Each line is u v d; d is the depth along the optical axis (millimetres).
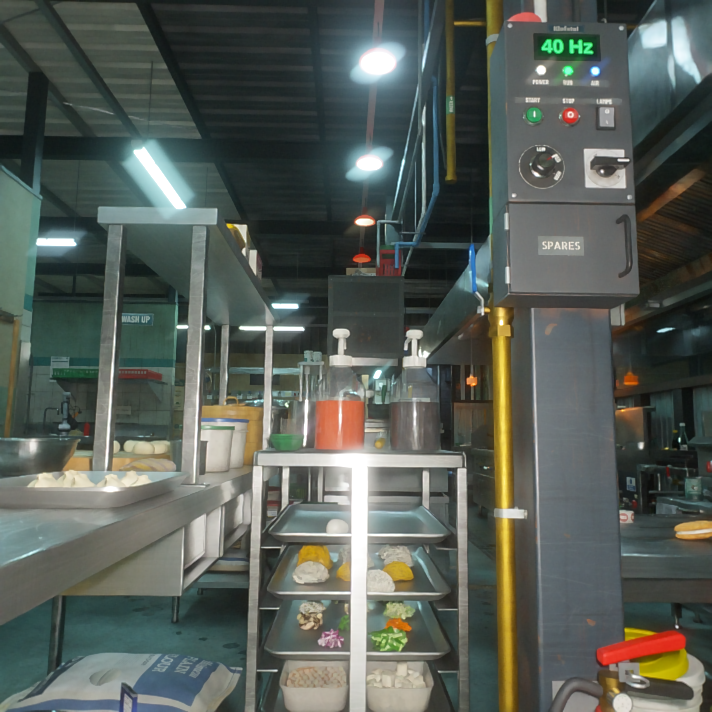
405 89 4539
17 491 646
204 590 3601
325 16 3759
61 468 1169
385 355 3805
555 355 993
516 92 945
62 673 1502
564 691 823
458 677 1205
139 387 6893
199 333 976
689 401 4919
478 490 6829
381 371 4365
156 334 6976
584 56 951
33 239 3845
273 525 1374
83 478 790
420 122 2704
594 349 995
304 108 4818
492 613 3197
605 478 968
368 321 3834
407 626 1451
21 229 3703
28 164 3863
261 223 7144
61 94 4653
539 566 949
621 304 1033
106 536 542
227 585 3000
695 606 2800
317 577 1410
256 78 4420
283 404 3891
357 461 1251
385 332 3826
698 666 1309
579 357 993
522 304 979
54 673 1540
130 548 603
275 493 3881
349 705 1312
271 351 1890
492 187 1022
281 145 5217
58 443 1134
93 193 6575
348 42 4005
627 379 9050
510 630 987
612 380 990
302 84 4516
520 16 973
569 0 1077
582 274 908
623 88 949
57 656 1748
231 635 2799
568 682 827
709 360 8606
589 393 986
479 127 5128
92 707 1380
